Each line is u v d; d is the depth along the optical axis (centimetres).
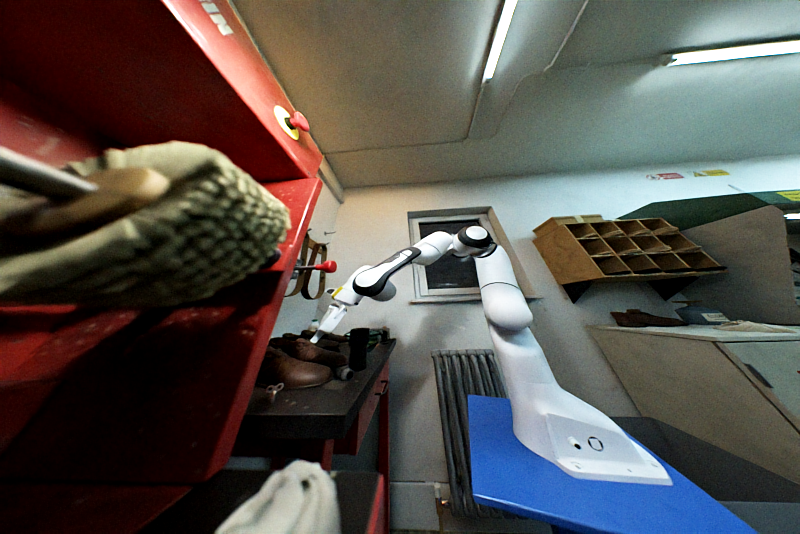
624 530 20.8
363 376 40.3
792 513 34.7
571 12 77.8
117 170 13.3
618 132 133.4
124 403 20.5
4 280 8.2
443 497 66.2
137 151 15.9
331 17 77.0
